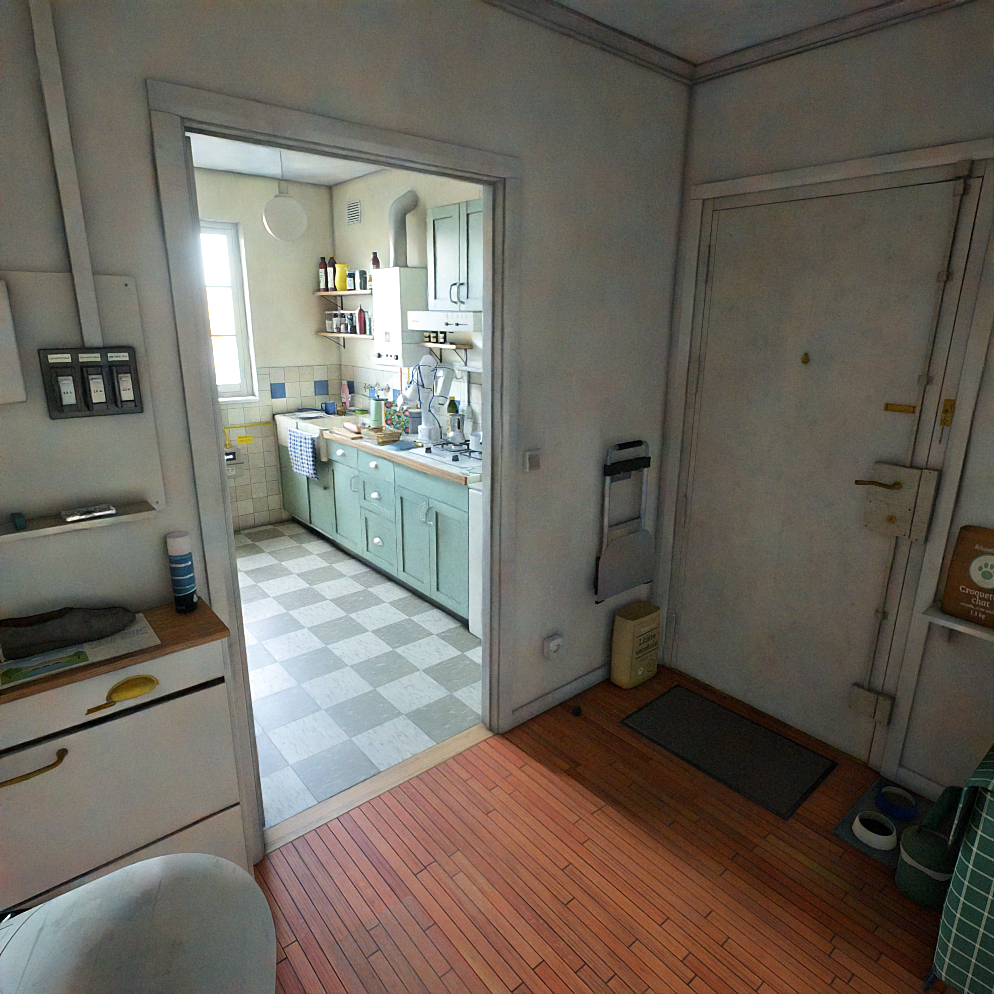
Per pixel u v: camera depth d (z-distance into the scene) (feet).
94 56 4.325
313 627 11.310
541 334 7.494
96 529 4.939
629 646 9.352
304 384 16.549
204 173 14.075
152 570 5.267
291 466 15.279
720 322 8.488
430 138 6.048
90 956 0.638
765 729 8.616
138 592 5.234
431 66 5.900
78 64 4.280
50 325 4.436
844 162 6.996
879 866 6.511
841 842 6.803
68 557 4.857
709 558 9.231
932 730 7.315
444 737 8.414
